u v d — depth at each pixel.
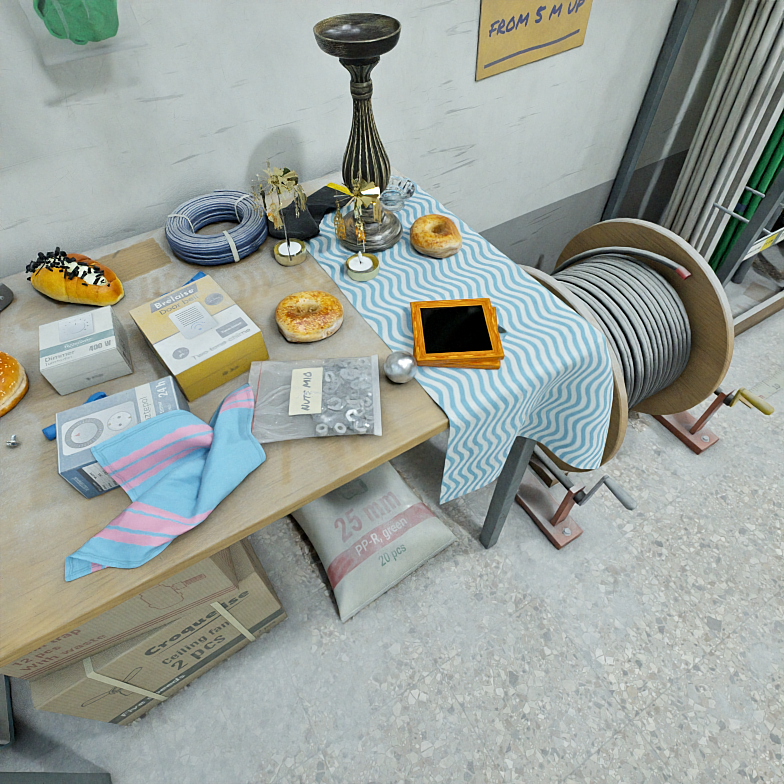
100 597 0.485
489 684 1.105
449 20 0.921
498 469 0.782
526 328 0.701
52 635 0.474
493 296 0.744
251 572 0.935
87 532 0.527
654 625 1.173
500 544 1.303
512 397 0.646
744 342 1.730
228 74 0.793
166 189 0.862
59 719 1.083
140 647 0.874
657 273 1.209
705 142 1.308
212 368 0.622
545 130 1.237
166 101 0.774
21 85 0.674
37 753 1.046
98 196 0.814
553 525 1.295
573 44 1.100
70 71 0.690
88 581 0.495
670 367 1.222
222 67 0.782
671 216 1.467
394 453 0.592
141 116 0.770
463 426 0.628
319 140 0.947
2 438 0.606
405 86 0.964
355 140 0.703
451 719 1.067
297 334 0.676
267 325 0.718
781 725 1.046
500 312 0.721
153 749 1.046
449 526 1.337
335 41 0.582
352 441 0.591
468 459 0.708
